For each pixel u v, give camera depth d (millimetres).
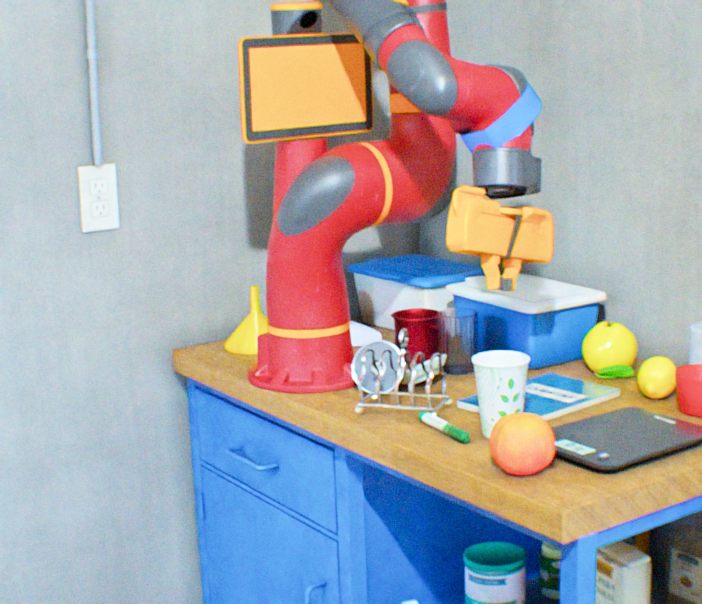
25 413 2231
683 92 2021
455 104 1750
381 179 1999
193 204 2362
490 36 2395
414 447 1765
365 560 1998
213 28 2334
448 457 1719
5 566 2245
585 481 1606
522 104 1804
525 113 1807
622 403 1928
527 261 1871
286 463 2103
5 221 2163
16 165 2160
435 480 1714
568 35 2221
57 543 2298
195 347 2365
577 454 1655
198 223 2373
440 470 1701
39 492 2265
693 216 2040
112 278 2291
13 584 2258
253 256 2449
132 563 2391
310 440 2037
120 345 2318
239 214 2419
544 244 1866
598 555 1927
